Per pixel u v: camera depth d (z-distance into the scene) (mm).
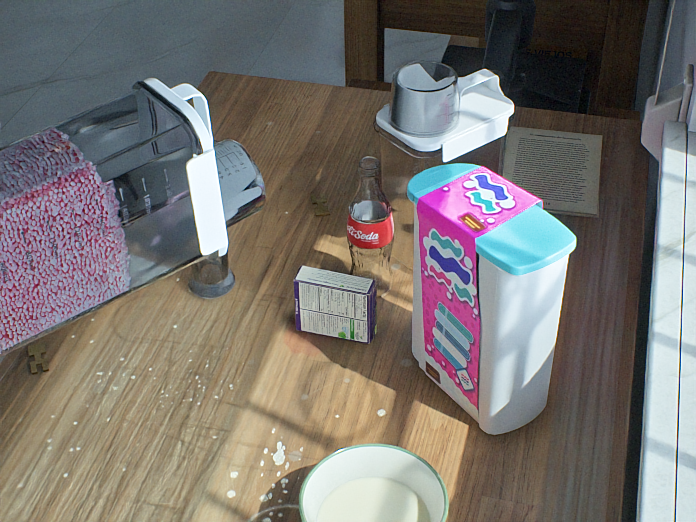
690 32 1346
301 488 962
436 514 959
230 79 1643
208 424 1103
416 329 1143
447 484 1039
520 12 1704
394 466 1001
